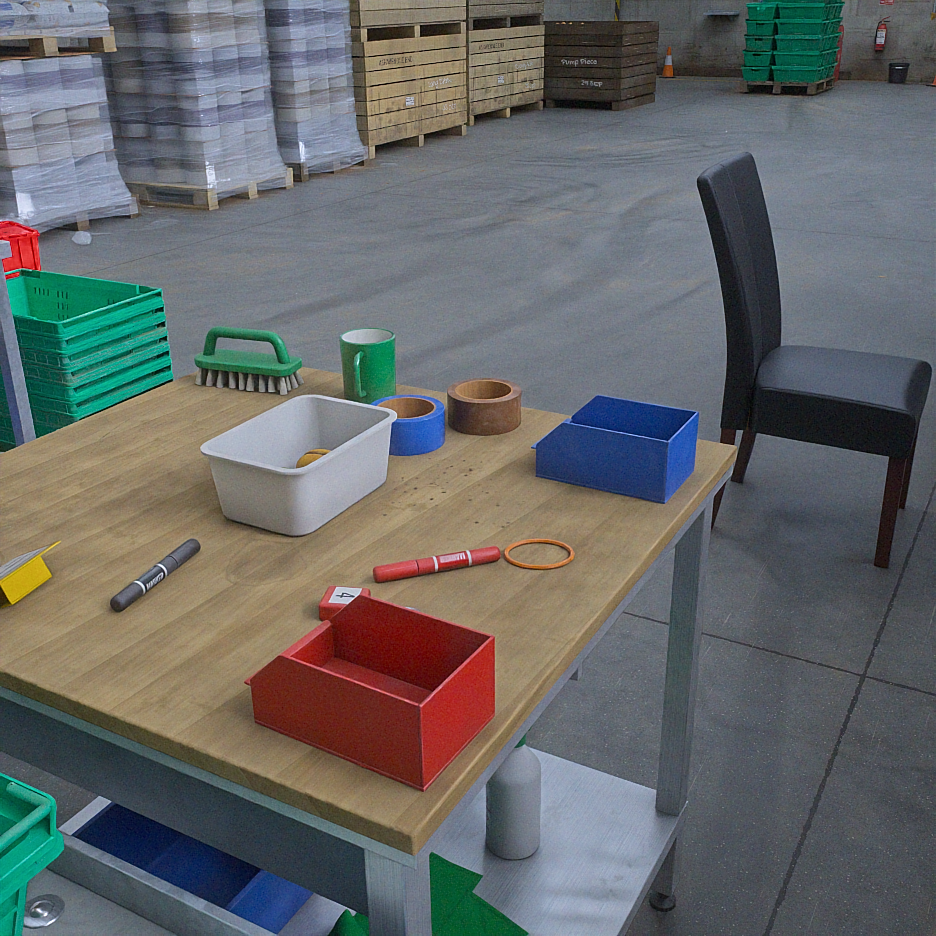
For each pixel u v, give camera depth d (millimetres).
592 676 2323
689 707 1570
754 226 2839
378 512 1262
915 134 10479
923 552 2810
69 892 980
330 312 4958
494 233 6503
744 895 1760
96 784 1081
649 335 4576
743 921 1711
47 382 2973
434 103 10227
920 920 1709
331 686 833
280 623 1043
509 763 1513
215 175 7380
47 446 1457
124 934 935
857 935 1684
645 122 11653
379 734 824
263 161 7822
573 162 9077
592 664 2364
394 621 925
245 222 6899
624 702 2237
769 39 14121
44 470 1384
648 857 1569
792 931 1692
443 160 9268
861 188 7774
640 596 2624
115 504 1289
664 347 4422
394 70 9471
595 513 1253
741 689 2274
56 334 2873
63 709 950
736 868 1814
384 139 9528
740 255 2672
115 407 1590
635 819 1641
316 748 871
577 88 12880
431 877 1534
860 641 2434
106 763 1057
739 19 16844
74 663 985
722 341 4487
